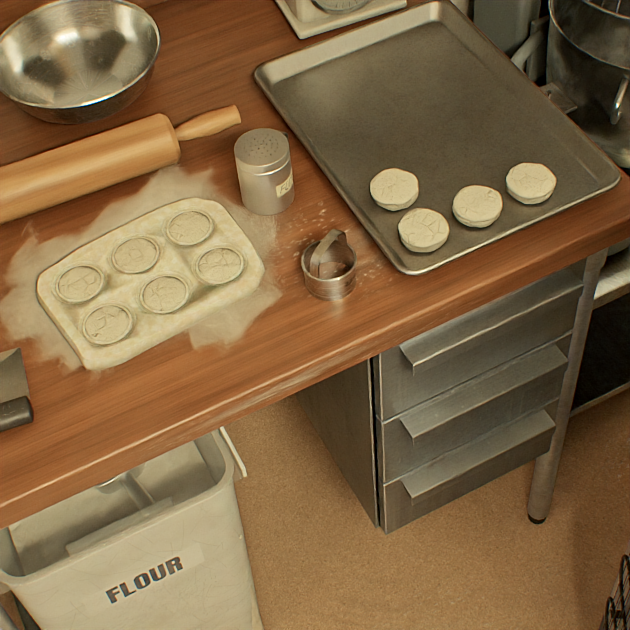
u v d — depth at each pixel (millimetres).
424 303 1297
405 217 1357
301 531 2112
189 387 1242
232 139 1498
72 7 1595
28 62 1585
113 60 1606
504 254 1336
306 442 2237
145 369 1262
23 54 1580
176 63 1609
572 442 2197
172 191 1442
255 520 2133
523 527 2087
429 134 1476
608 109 1646
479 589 2015
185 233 1367
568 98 1696
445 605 2000
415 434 1487
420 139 1471
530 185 1375
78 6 1595
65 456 1195
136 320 1284
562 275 1426
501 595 2005
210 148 1490
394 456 1571
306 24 1618
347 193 1414
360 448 1636
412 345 1370
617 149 1710
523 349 1531
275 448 2233
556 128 1457
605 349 2103
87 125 1536
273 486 2178
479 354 1481
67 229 1411
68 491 1201
